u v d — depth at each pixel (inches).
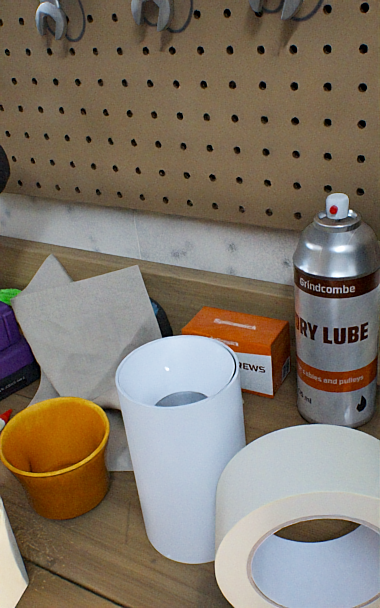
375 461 13.85
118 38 21.23
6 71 24.29
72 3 21.45
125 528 18.39
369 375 20.09
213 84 20.34
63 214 27.94
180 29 19.99
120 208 26.16
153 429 14.98
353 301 18.45
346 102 18.55
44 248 28.58
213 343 16.59
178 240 25.46
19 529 18.76
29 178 26.43
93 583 16.95
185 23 19.82
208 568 16.98
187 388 17.05
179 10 19.71
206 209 22.79
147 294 23.69
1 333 23.55
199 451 15.23
